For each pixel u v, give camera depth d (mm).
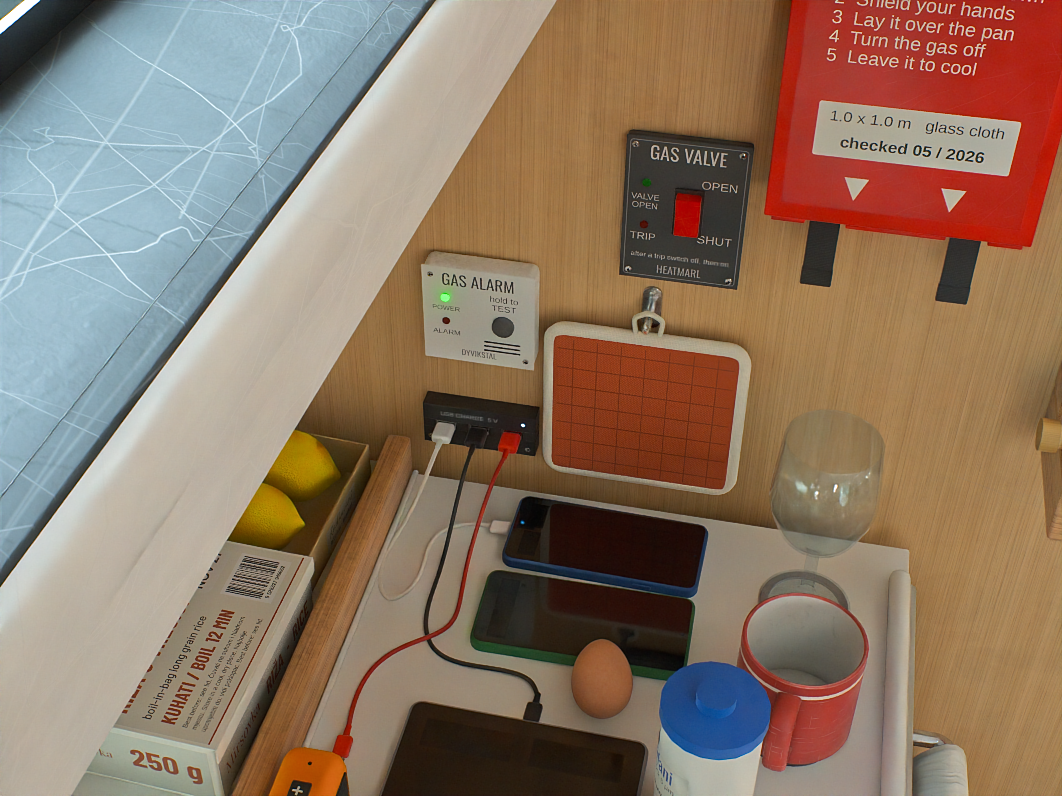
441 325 1117
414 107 211
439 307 1106
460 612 1107
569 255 1079
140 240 157
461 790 977
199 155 169
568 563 1132
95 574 145
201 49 182
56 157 161
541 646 1069
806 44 886
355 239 246
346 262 246
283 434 251
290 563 1054
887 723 1011
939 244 1007
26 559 132
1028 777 1334
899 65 882
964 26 858
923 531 1174
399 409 1212
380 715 1034
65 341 145
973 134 900
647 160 1003
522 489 1240
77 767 201
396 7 203
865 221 955
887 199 941
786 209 962
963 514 1154
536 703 1034
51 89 168
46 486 135
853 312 1057
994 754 1324
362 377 1199
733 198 1007
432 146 284
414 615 1104
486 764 993
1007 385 1068
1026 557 1168
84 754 202
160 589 208
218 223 164
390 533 1164
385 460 1175
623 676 1009
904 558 1151
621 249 1054
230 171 170
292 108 181
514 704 1042
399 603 1113
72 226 155
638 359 1098
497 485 1244
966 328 1045
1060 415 1026
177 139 170
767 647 1027
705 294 1075
